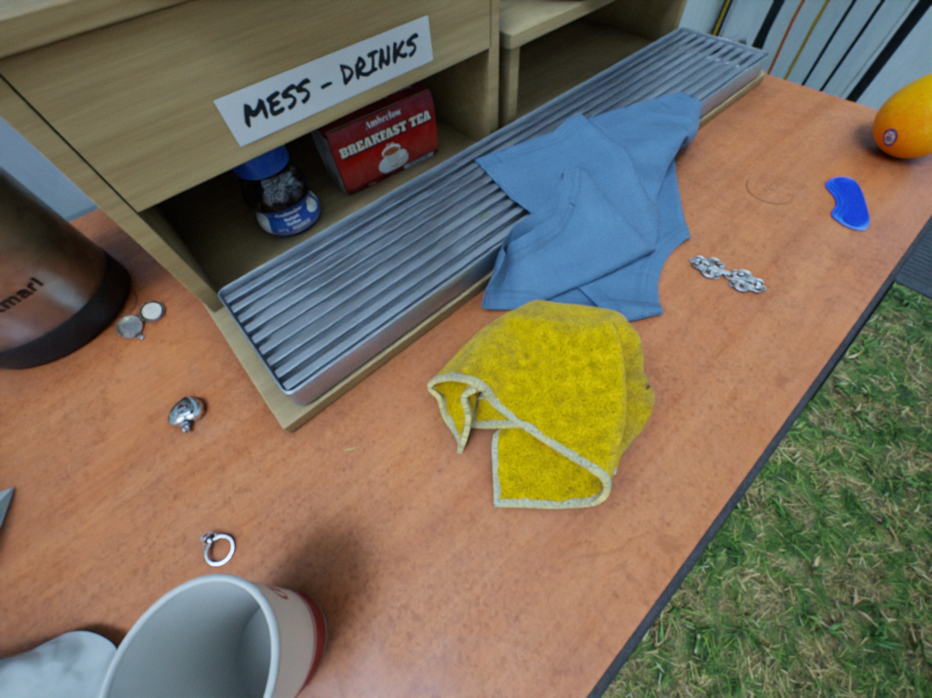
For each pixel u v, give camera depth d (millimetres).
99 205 264
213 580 187
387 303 338
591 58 619
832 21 1242
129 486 304
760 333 349
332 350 314
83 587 268
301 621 209
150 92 246
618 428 275
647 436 305
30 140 224
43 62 209
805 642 792
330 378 312
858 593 830
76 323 365
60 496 302
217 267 408
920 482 930
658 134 440
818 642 790
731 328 354
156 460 314
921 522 895
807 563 864
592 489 276
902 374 1093
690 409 315
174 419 324
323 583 262
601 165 415
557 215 376
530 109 545
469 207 434
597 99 501
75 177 247
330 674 236
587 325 307
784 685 758
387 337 331
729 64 534
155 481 305
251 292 374
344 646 243
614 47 636
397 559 268
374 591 258
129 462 314
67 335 363
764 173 469
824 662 773
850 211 423
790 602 828
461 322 372
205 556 271
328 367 301
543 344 312
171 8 229
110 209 270
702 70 574
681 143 432
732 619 818
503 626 245
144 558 276
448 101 501
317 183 478
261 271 367
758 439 299
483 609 250
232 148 297
